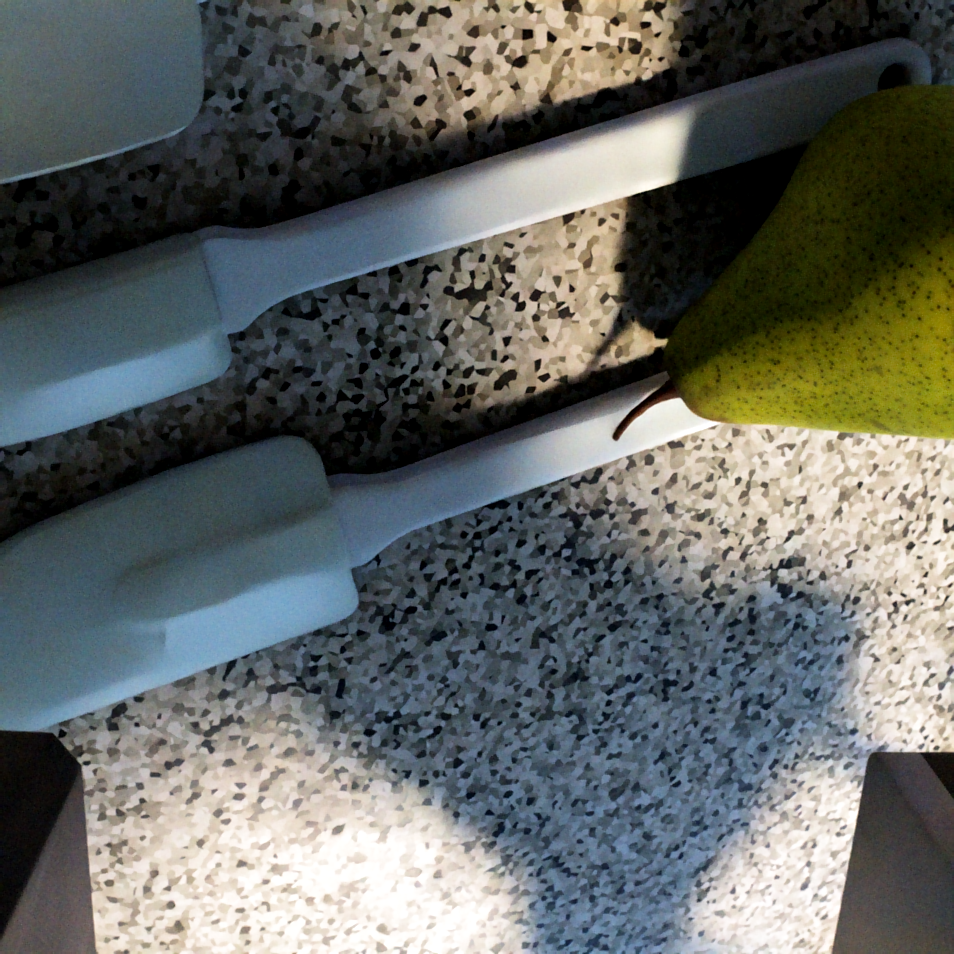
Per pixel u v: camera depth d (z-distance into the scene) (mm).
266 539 322
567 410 342
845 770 436
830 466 383
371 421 329
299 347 316
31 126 261
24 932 81
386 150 304
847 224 292
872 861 98
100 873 355
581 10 306
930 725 442
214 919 374
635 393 344
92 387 291
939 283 282
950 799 92
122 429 309
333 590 336
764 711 413
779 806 432
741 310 315
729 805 424
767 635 401
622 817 410
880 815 97
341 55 292
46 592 311
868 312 292
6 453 302
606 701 390
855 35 332
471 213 308
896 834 94
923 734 442
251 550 322
